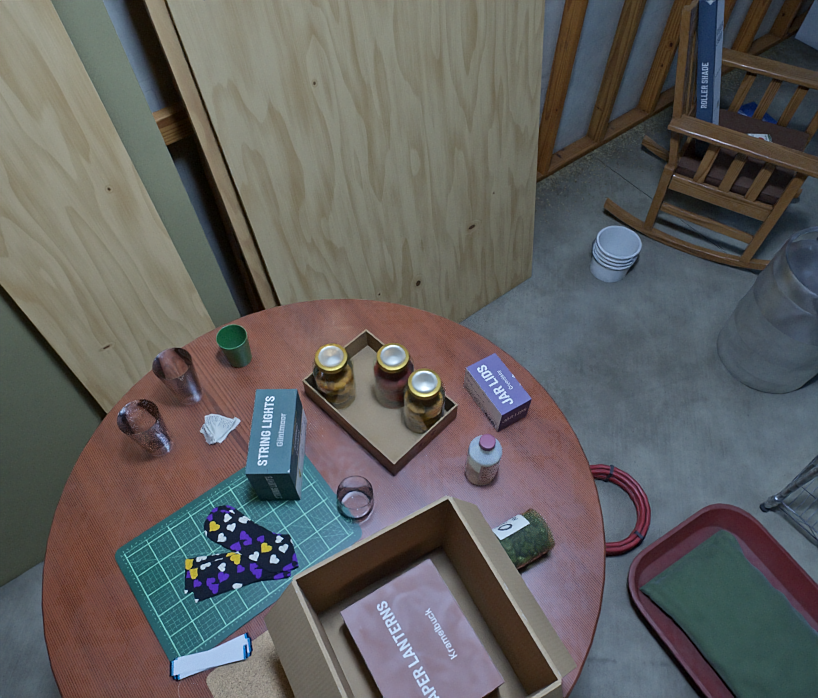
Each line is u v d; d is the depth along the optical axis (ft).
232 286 8.286
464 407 5.149
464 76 6.633
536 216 10.407
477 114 7.061
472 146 7.304
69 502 4.692
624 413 8.490
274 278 6.639
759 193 8.679
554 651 3.424
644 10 9.799
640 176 10.939
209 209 7.172
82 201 4.992
